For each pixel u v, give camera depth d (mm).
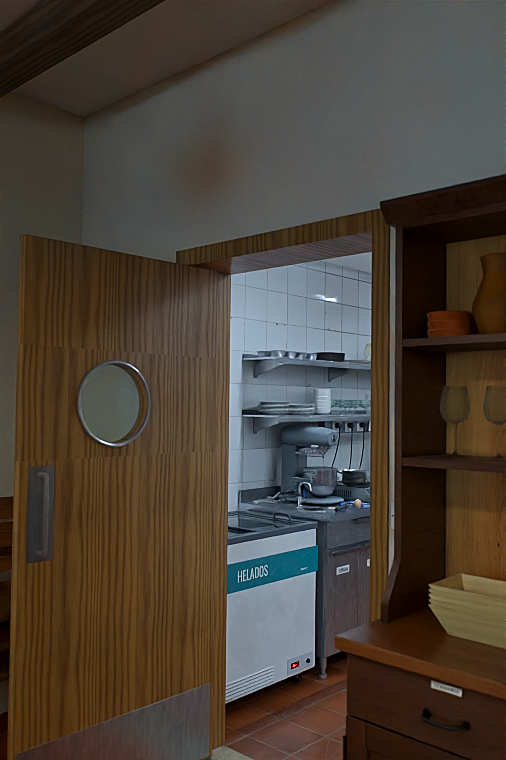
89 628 2605
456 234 2056
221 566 3150
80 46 2598
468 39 2181
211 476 3049
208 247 2933
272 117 2729
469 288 2122
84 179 3599
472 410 2102
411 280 2029
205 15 2655
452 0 2223
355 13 2477
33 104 3408
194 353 2991
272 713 3471
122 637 2708
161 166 3180
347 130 2483
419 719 1659
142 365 2796
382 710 1728
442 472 2143
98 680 2629
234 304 4387
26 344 2445
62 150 3520
